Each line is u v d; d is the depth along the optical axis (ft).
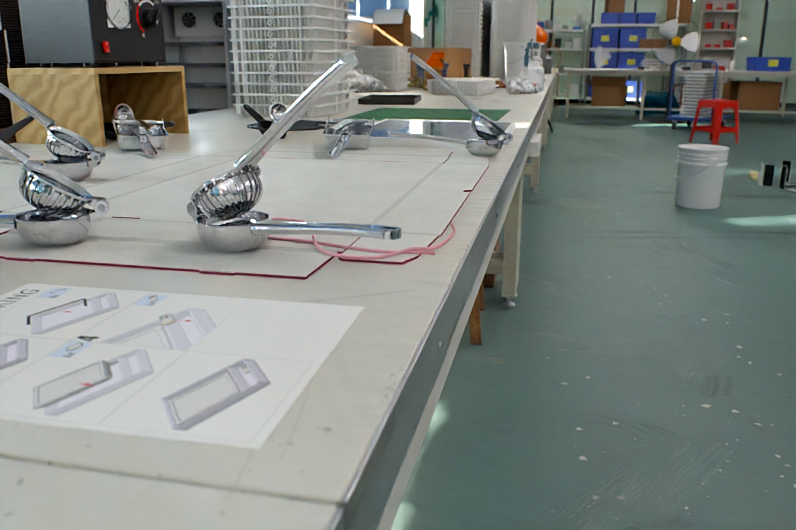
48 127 3.444
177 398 1.310
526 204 14.956
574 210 14.390
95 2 4.828
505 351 7.527
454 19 18.257
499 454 5.579
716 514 4.832
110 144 5.075
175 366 1.445
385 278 2.026
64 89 4.902
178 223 2.640
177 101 5.719
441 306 1.809
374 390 1.349
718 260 10.891
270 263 2.134
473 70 18.491
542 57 23.993
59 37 4.930
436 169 3.900
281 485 1.049
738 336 7.927
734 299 9.139
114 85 5.889
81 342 1.564
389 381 1.387
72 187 2.408
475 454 5.579
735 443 5.726
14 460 1.108
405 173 3.762
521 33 17.905
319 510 0.992
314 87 1.963
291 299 1.851
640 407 6.324
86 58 4.897
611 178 18.172
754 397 6.502
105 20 4.931
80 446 1.150
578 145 24.853
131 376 1.399
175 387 1.354
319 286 1.955
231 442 1.162
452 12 18.272
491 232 3.103
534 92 11.821
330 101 7.398
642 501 4.981
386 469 1.266
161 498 1.016
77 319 1.700
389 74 12.434
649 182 17.620
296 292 1.905
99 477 1.066
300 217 2.739
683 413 6.214
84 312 1.747
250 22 7.033
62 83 4.894
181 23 14.021
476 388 6.689
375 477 1.184
